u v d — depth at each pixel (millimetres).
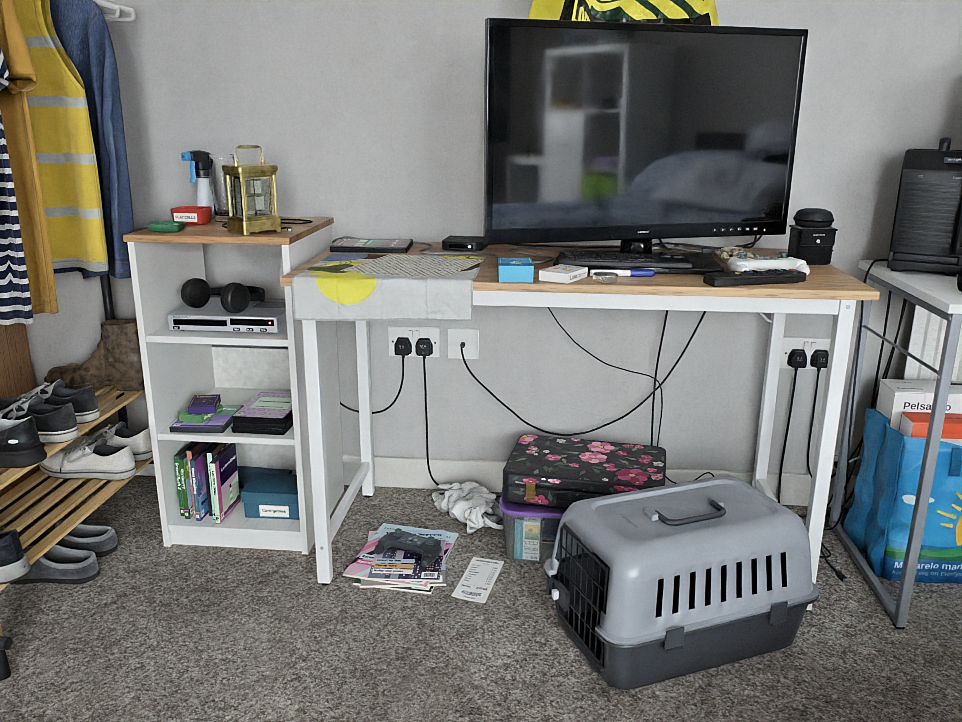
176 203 2273
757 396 2278
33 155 1598
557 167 1750
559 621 1771
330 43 2111
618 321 2253
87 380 2205
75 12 1810
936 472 1880
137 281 1906
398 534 2075
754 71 1800
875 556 1968
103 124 1864
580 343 2282
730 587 1582
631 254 1827
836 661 1676
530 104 1697
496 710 1535
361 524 2229
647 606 1520
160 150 2234
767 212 1907
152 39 2150
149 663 1661
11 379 2346
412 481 2438
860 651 1707
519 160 1725
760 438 2217
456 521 2248
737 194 1875
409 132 2158
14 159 1604
